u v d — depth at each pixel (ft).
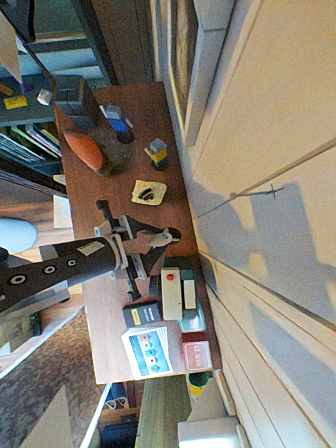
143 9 1.424
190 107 0.450
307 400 0.266
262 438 0.532
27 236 3.663
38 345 2.113
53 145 2.376
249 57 0.243
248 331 0.469
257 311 0.383
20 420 1.396
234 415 0.870
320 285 0.199
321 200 0.176
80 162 1.127
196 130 0.554
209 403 1.045
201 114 0.479
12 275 0.217
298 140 0.191
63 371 1.905
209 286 0.953
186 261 0.882
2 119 1.769
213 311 0.986
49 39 1.107
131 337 1.027
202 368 0.937
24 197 3.382
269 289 0.320
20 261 0.365
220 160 0.429
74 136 0.962
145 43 1.678
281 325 0.296
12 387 1.598
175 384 2.558
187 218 1.100
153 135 1.141
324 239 0.181
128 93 1.163
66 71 1.684
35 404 1.532
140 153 1.132
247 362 0.532
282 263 0.261
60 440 0.208
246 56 0.249
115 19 1.468
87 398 1.722
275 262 0.279
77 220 1.098
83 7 1.026
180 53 0.463
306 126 0.178
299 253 0.222
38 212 4.012
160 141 0.862
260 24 0.211
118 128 1.007
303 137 0.184
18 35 0.711
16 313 0.264
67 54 1.657
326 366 0.212
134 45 1.684
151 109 1.155
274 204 0.252
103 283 1.068
